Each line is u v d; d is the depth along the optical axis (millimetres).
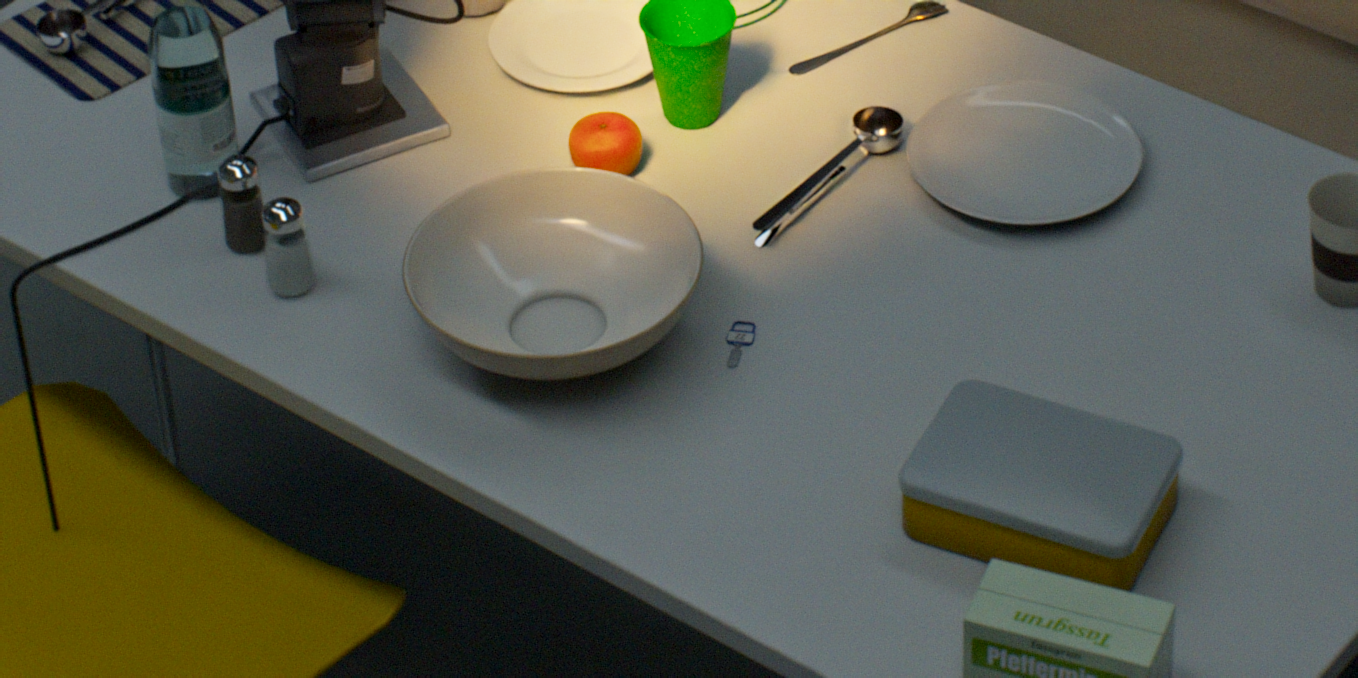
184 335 2879
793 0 3233
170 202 3021
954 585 2607
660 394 2794
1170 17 4469
